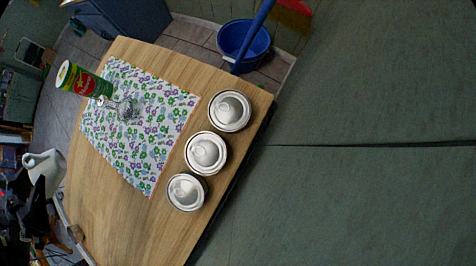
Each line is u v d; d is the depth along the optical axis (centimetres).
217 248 22.8
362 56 8.7
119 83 33.9
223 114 29.7
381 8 6.2
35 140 100.3
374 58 6.9
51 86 104.1
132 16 66.0
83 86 22.5
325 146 10.2
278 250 7.8
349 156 6.7
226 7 73.4
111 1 43.6
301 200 9.1
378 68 6.3
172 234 31.9
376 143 5.2
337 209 5.6
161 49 34.3
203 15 89.0
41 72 97.7
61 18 81.4
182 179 29.1
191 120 33.3
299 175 11.5
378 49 6.6
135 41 34.7
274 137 31.6
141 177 32.6
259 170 28.4
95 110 33.6
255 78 100.1
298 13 52.6
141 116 33.3
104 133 33.2
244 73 100.3
